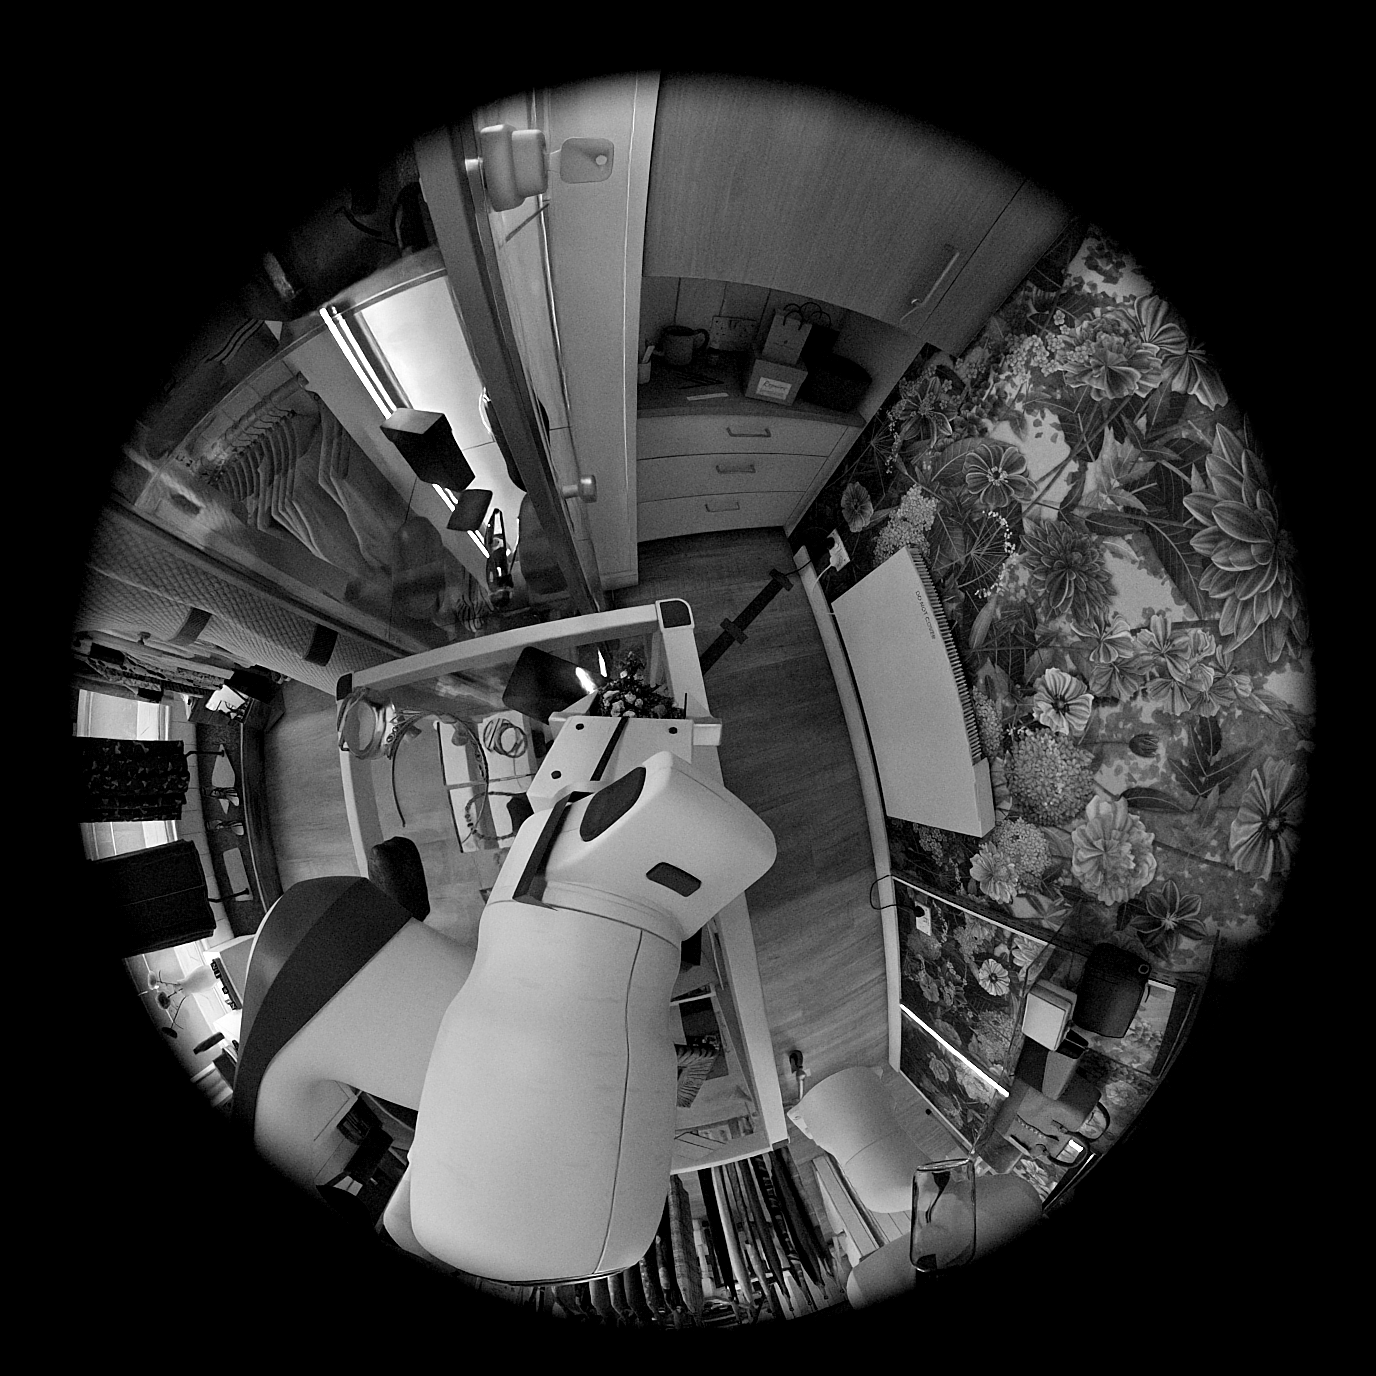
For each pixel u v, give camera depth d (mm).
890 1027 1153
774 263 244
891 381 591
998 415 383
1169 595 186
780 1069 1070
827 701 1363
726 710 1292
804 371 580
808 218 158
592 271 227
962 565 651
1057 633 445
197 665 350
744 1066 478
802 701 1345
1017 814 600
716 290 505
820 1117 247
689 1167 241
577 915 90
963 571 654
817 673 1374
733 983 320
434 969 90
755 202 140
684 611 374
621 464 675
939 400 497
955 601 708
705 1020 486
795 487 1088
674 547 1362
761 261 242
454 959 104
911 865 1060
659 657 477
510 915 88
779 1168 484
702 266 249
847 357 674
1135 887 249
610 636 387
